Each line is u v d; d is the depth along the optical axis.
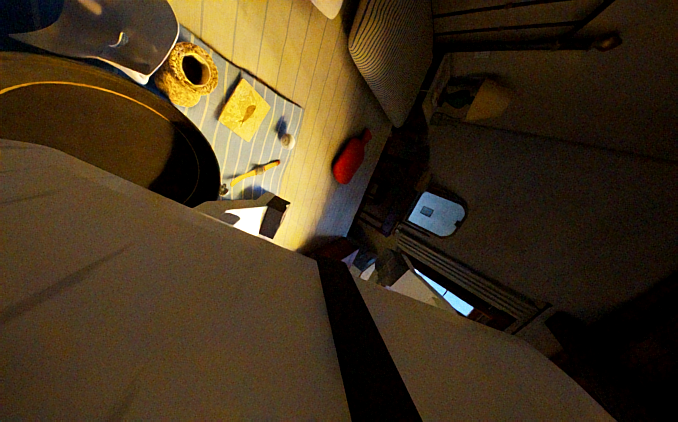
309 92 0.528
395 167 2.370
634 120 0.868
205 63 0.258
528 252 1.578
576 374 1.263
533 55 0.774
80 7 0.192
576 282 1.384
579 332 1.232
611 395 0.868
